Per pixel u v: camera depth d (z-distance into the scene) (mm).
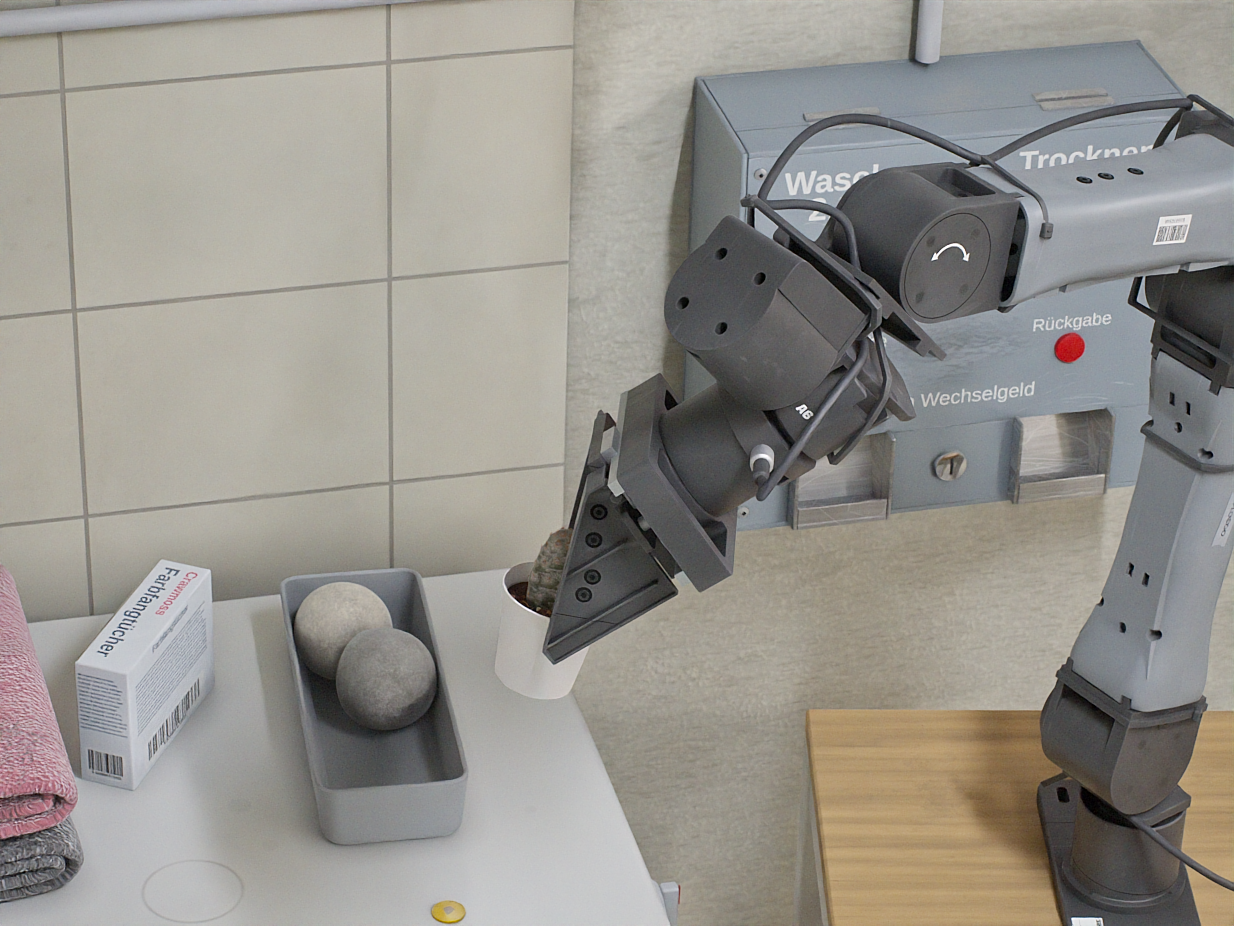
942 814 2149
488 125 2293
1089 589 2607
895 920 2063
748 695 2579
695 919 2672
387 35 2244
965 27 2349
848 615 2565
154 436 2347
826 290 1678
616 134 2326
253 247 2295
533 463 2429
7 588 2225
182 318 2308
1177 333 1906
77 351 2302
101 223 2260
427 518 2430
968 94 2307
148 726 2201
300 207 2289
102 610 2404
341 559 2430
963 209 1722
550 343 2385
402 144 2285
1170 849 2013
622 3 2279
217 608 2369
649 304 2396
